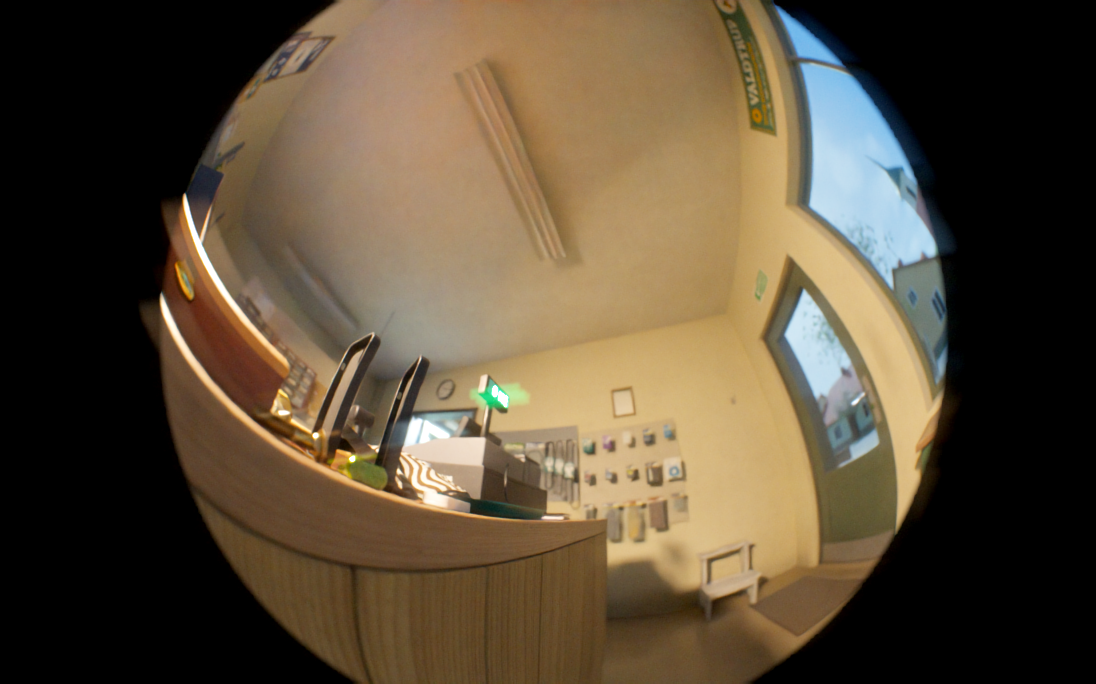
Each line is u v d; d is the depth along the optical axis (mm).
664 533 1353
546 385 2639
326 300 2145
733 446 1563
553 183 1549
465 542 121
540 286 2255
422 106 1025
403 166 1355
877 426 332
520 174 1397
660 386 2186
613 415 2156
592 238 1875
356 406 501
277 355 83
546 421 2360
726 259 1887
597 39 713
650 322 2556
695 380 2082
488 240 1902
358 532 60
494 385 670
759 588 608
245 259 1282
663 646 431
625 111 1113
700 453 1657
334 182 1295
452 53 745
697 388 2026
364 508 70
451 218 1736
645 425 1983
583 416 2269
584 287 2250
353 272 2061
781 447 1331
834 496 548
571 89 1026
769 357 1609
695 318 2480
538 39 731
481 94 962
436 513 110
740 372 1929
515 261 2057
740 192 1390
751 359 1916
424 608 64
